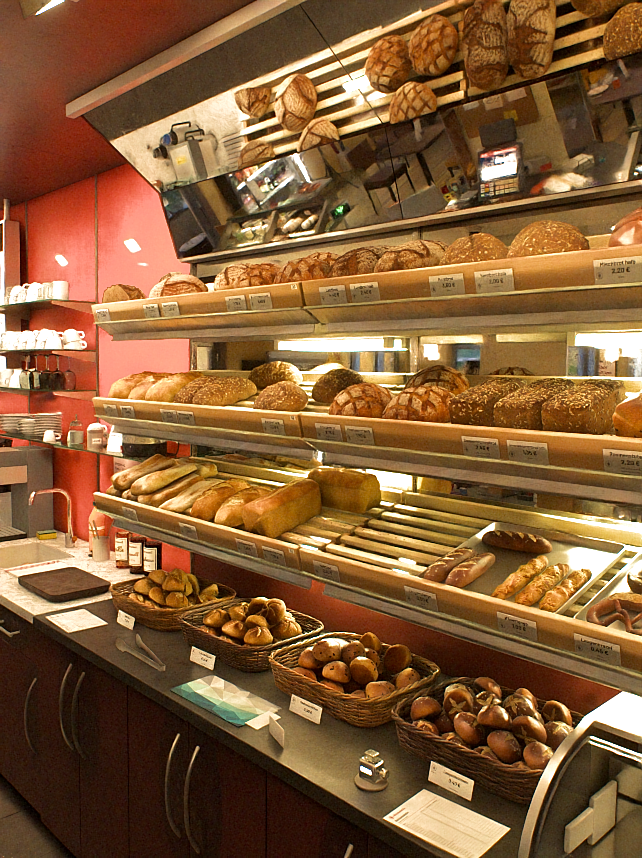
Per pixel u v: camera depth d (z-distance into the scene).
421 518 2.135
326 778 1.686
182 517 2.401
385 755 1.790
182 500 2.564
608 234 1.795
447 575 1.749
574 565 1.710
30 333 3.933
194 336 2.437
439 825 1.508
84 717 2.513
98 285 3.750
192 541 2.455
